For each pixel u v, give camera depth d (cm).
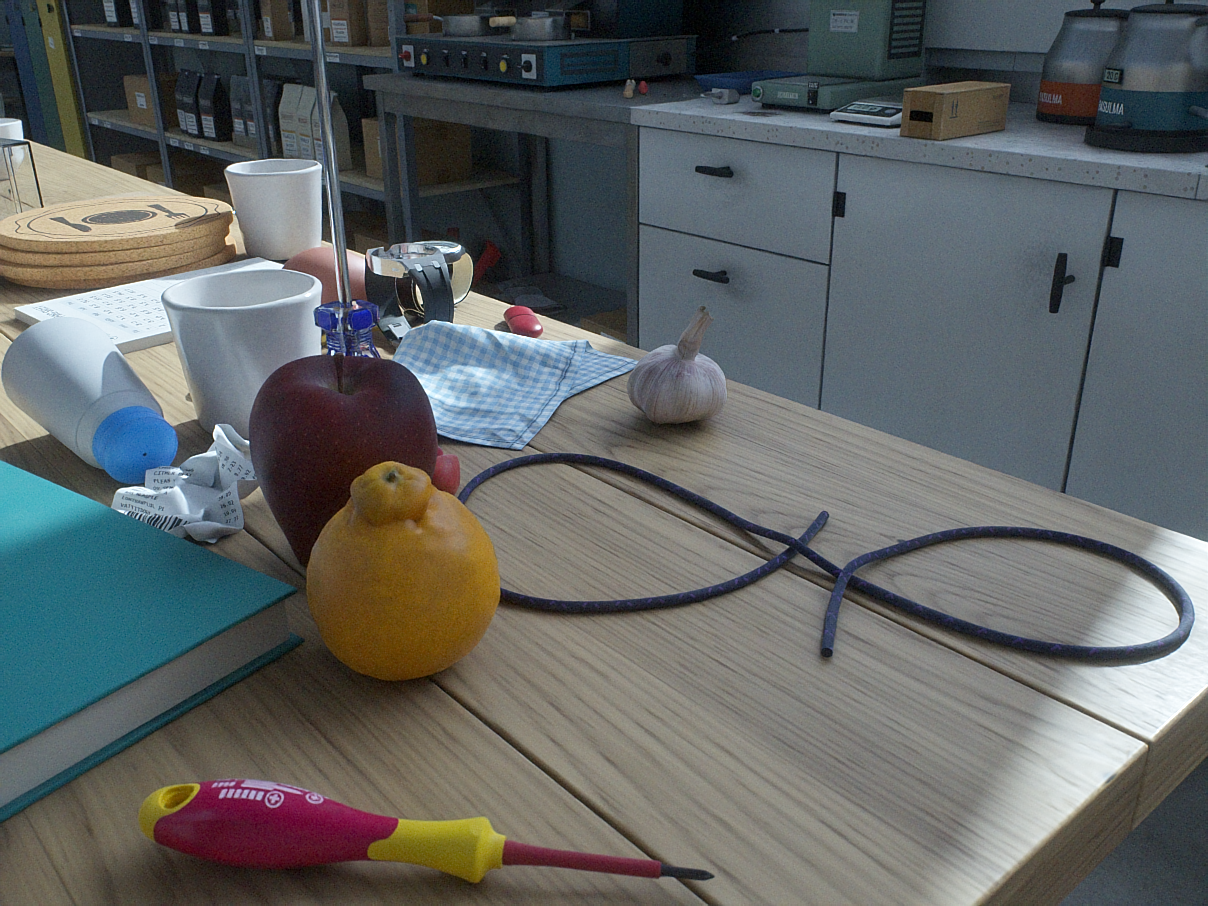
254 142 417.3
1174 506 165.3
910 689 39.7
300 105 379.4
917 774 35.5
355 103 431.8
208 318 57.4
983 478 56.0
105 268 90.7
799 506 53.3
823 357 210.0
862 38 218.0
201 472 55.6
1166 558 48.2
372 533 37.8
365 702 39.4
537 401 65.7
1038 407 178.0
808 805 34.3
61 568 43.5
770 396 67.0
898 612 44.4
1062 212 166.2
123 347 75.9
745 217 214.6
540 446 60.4
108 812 34.3
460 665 41.4
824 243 201.8
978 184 175.4
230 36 408.0
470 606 38.7
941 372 190.2
